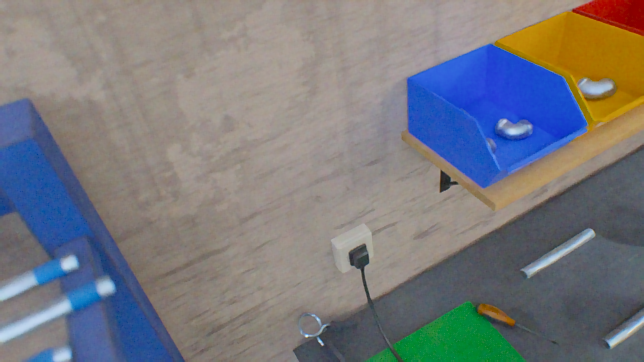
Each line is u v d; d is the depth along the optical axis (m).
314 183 0.945
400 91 0.929
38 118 0.581
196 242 0.877
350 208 1.036
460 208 1.248
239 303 1.021
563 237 1.322
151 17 0.639
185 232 0.853
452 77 0.960
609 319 1.127
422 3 0.845
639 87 0.956
